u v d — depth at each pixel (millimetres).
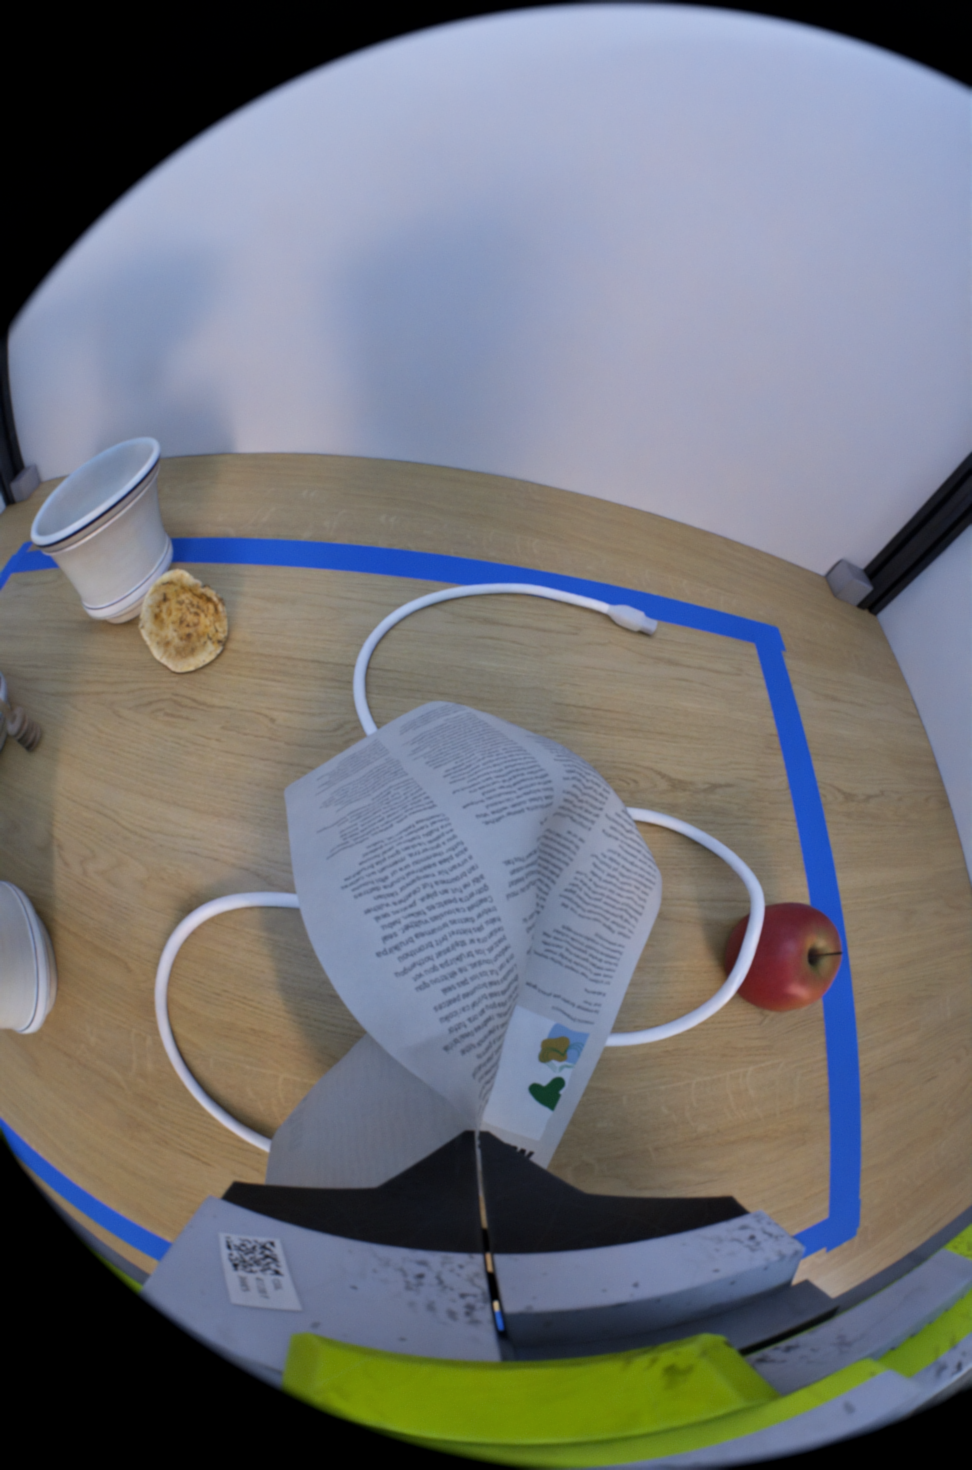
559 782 182
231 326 167
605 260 205
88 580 129
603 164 127
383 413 298
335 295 186
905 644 470
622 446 361
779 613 423
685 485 401
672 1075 194
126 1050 87
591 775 209
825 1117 201
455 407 308
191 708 185
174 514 228
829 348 262
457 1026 97
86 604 143
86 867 117
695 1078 196
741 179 134
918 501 397
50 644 138
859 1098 213
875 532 443
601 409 326
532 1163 61
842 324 240
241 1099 111
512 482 380
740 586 420
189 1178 66
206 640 197
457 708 227
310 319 196
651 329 261
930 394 281
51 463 141
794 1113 199
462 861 133
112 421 168
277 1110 117
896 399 295
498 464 367
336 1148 81
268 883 169
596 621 326
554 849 205
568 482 393
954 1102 228
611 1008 195
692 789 285
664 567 390
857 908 287
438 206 141
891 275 186
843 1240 149
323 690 226
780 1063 214
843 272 195
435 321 233
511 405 315
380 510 306
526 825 154
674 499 416
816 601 468
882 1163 189
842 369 279
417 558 295
